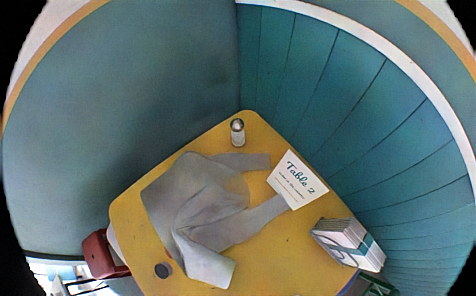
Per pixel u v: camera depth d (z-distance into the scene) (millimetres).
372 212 484
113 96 341
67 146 245
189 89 599
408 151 239
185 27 365
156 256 232
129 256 217
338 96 382
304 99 513
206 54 522
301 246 256
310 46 343
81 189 371
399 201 320
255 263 242
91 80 234
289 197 288
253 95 776
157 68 414
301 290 200
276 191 319
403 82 176
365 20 166
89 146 345
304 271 225
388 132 285
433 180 163
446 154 108
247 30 475
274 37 415
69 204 310
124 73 325
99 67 234
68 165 271
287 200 299
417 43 88
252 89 745
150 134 596
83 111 261
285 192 292
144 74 390
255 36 472
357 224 167
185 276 217
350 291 550
